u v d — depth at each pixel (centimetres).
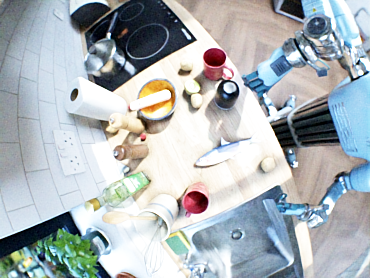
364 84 17.6
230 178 48.5
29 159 21.3
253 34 134.1
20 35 20.2
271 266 47.2
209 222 48.9
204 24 143.8
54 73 38.0
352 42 16.3
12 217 11.7
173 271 46.8
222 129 49.5
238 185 48.0
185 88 48.3
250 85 30.7
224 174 48.9
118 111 50.7
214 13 142.1
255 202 46.5
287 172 45.0
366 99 18.3
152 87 49.8
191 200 49.6
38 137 26.0
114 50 46.5
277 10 123.2
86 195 34.4
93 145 47.9
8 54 16.6
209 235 65.3
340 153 112.7
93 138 49.5
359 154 26.2
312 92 121.7
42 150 26.1
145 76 54.8
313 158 120.5
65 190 28.4
